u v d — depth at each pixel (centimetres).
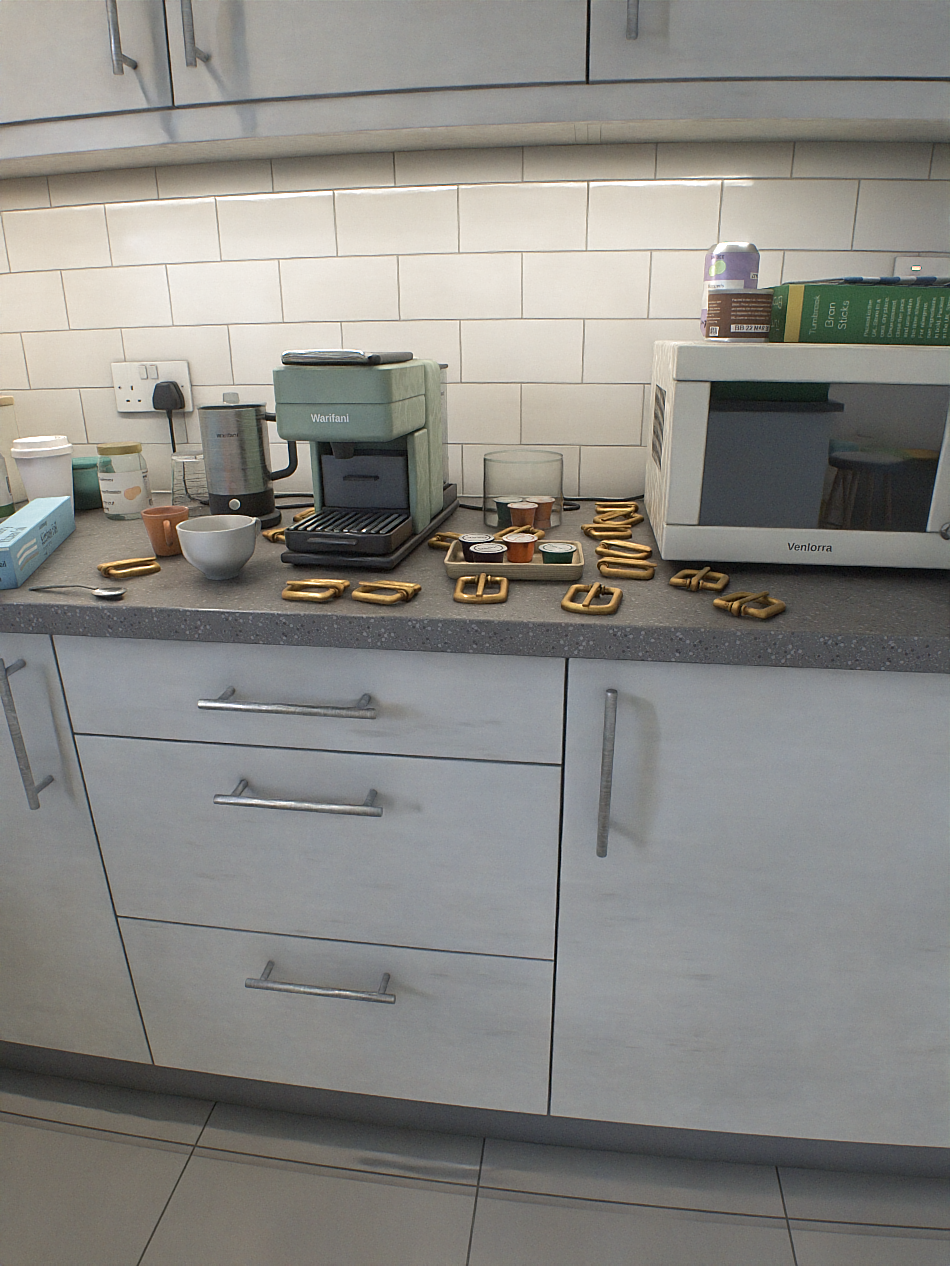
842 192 110.9
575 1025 99.9
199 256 126.1
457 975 99.4
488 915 95.2
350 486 100.7
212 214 123.5
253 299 127.6
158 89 90.0
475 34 84.0
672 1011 97.0
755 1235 104.2
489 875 92.9
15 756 96.3
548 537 107.6
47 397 138.3
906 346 82.5
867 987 91.9
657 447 101.0
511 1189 111.4
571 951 95.5
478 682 83.9
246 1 85.5
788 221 113.3
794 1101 100.1
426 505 103.9
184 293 128.6
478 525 114.7
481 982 99.3
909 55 79.1
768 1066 98.4
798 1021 95.1
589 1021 99.4
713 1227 105.5
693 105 84.1
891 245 112.5
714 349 82.2
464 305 123.7
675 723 82.6
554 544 91.3
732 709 81.2
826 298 87.8
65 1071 127.4
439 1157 116.2
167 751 92.7
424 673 84.4
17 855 102.4
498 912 94.8
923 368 80.0
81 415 138.7
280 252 124.3
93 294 130.6
